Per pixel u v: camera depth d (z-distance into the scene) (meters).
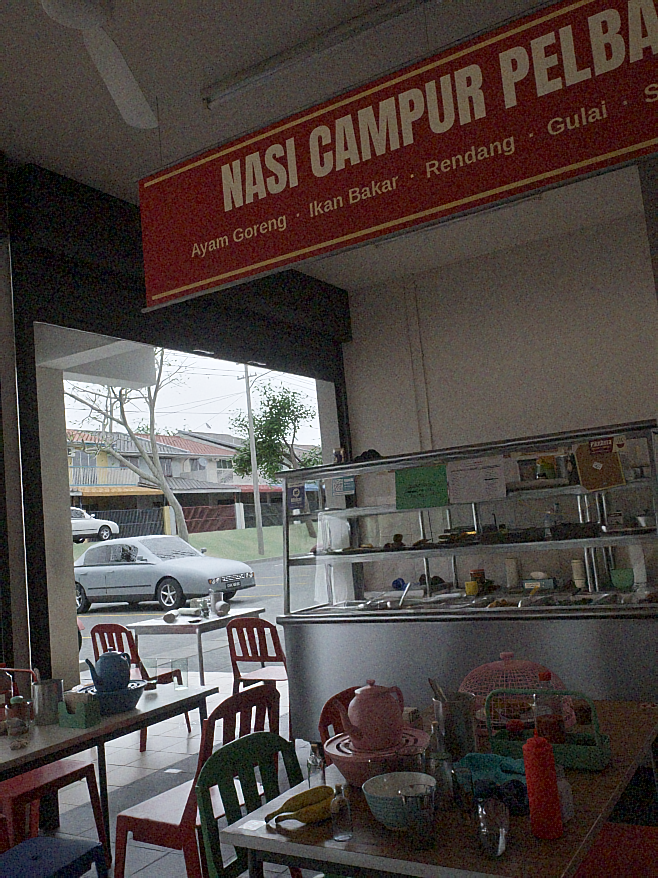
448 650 3.961
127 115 2.763
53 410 7.085
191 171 3.494
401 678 4.091
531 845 1.406
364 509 4.374
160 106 3.718
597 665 3.579
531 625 3.746
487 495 3.986
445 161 2.845
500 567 6.135
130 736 5.520
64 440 7.144
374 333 6.821
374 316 6.829
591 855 2.039
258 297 5.754
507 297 6.204
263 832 1.583
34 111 3.661
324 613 4.371
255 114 3.869
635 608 3.470
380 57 3.490
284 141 3.231
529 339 6.095
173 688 3.190
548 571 5.937
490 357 6.255
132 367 8.079
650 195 4.105
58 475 7.033
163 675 5.379
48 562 6.816
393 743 1.819
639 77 2.502
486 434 6.244
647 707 2.240
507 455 4.001
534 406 6.051
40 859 2.323
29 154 4.052
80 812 4.037
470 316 6.361
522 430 6.092
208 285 3.412
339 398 6.948
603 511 5.746
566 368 5.935
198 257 3.450
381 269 6.456
